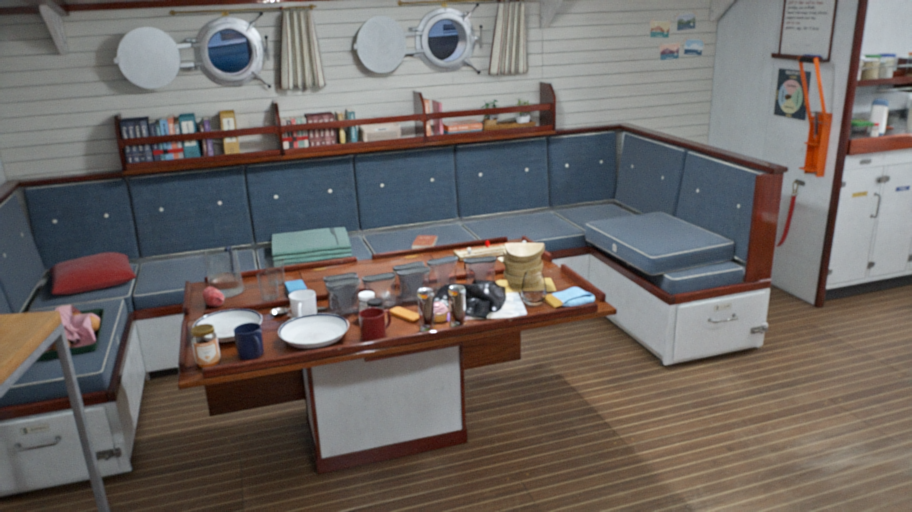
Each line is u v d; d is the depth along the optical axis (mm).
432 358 2806
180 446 3028
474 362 3284
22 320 1867
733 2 4452
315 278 2773
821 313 4045
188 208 3902
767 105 4297
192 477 2823
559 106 4472
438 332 2229
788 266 4313
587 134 4521
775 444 2892
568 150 4502
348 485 2746
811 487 2631
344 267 2878
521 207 4485
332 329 2320
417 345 2219
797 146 4112
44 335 1829
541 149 4446
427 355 2794
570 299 2446
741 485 2659
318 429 2748
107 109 3706
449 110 4272
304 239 3835
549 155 4479
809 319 3977
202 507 2649
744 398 3230
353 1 3905
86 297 3425
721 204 3661
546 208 4610
